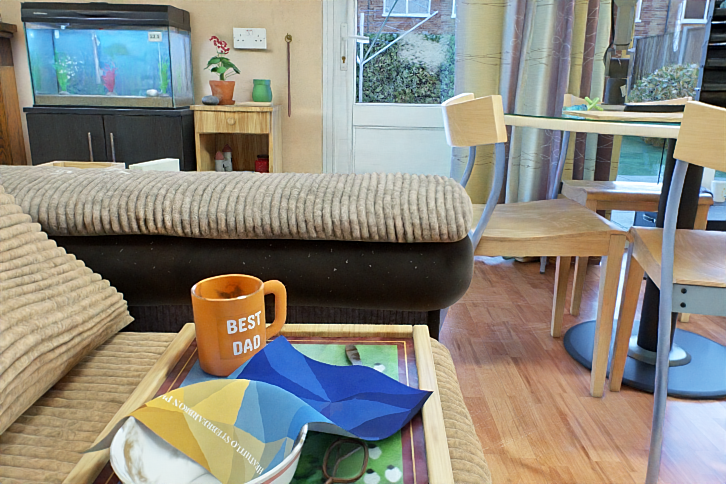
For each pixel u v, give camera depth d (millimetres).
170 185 900
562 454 1322
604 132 1220
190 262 873
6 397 539
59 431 624
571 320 2093
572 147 2556
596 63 2505
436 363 782
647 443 1370
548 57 2509
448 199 883
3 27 2555
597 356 1539
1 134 2666
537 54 2534
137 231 866
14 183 897
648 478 1147
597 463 1293
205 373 655
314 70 2705
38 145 2447
